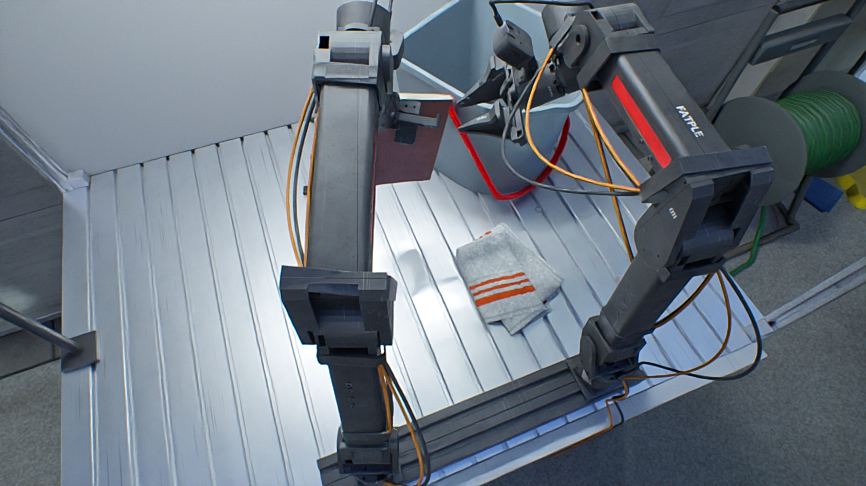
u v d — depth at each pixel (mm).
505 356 845
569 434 781
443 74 1056
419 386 815
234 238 965
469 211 1008
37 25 772
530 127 844
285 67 1004
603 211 1012
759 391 1563
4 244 1300
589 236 979
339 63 431
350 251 383
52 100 880
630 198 1031
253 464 749
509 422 755
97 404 793
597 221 999
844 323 1692
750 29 1879
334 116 421
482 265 896
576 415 794
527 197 1029
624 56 497
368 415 534
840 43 1971
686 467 1441
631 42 502
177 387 809
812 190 1990
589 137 1123
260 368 828
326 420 784
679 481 1421
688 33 1743
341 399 510
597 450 1463
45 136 932
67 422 777
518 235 978
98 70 867
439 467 714
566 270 937
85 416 783
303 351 845
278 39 947
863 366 1611
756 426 1506
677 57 1833
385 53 452
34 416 1493
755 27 1881
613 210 1014
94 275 918
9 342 1617
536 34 967
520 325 855
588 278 928
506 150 895
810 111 1497
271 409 793
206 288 906
